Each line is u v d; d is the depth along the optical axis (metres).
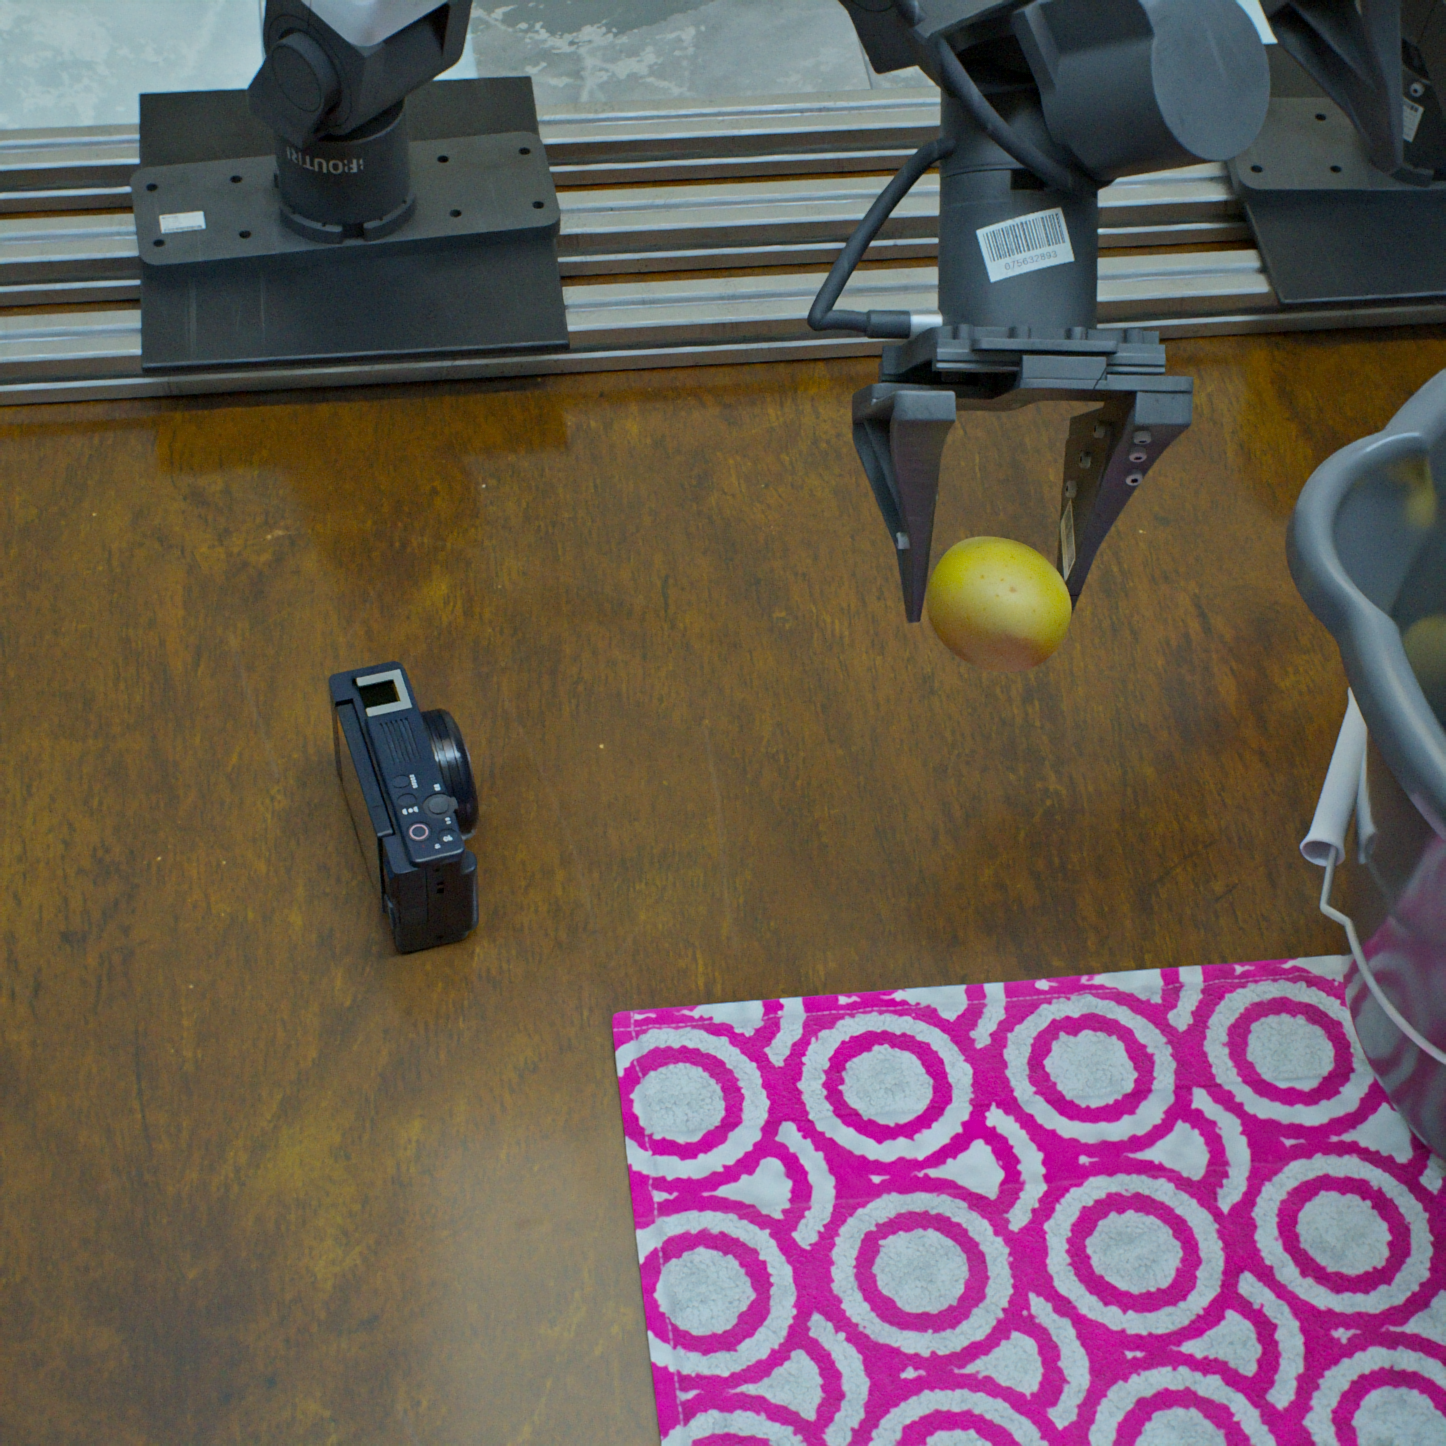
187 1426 1.022
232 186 1.372
